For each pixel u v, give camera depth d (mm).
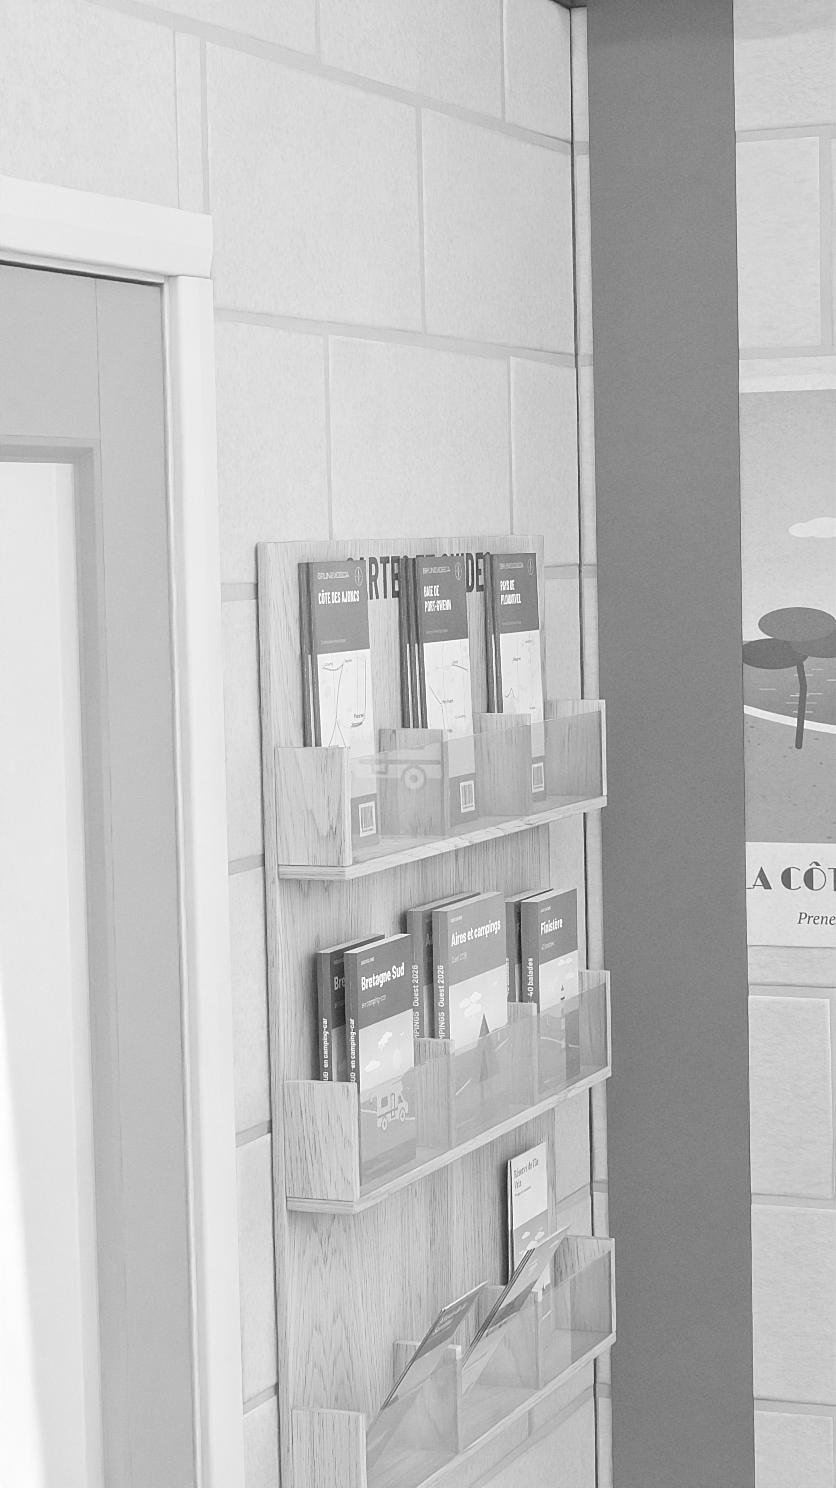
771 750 3151
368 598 2657
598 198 3177
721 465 3146
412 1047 2638
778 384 3120
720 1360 3218
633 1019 3228
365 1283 2660
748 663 3154
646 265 3162
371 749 2624
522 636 2976
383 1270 2697
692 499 3161
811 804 3139
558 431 3153
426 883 2786
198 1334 2385
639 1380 3256
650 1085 3226
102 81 2230
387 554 2696
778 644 3140
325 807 2464
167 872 2337
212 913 2375
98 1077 2257
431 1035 2737
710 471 3151
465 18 2904
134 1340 2290
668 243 3151
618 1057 3238
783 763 3147
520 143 3047
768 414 3126
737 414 3135
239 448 2447
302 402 2560
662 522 3176
